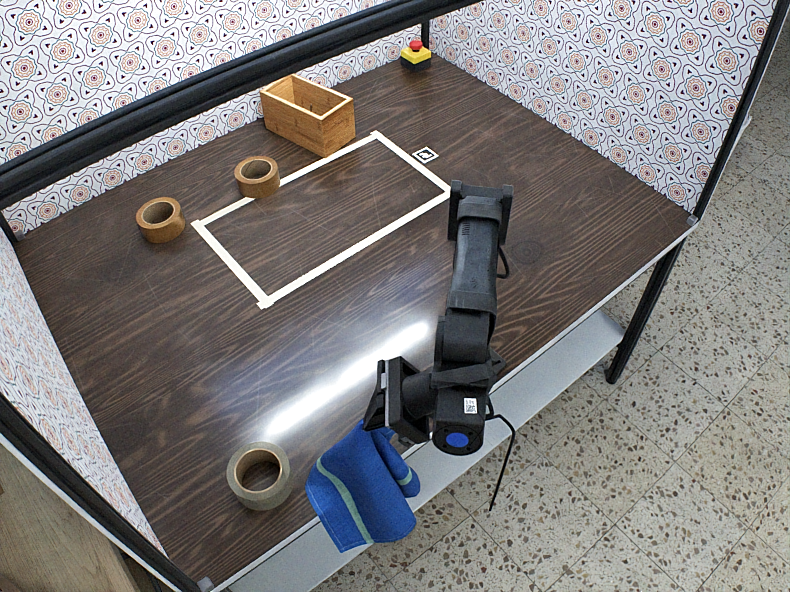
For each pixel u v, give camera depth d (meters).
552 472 1.838
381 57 1.895
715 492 1.775
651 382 2.033
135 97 1.448
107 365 1.209
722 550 1.658
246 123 1.723
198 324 1.276
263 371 1.202
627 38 1.371
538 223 1.458
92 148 0.386
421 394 0.790
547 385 1.768
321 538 1.492
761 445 1.868
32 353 0.868
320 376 1.195
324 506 1.026
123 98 1.428
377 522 1.013
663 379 2.039
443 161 1.606
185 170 1.598
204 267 1.377
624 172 1.579
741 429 1.908
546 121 1.721
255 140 1.674
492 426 1.688
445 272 1.362
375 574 1.650
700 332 2.161
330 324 1.274
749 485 1.782
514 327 1.265
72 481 0.561
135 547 0.709
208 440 1.107
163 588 1.438
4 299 0.877
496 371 1.187
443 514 1.761
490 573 1.648
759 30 1.105
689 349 2.115
